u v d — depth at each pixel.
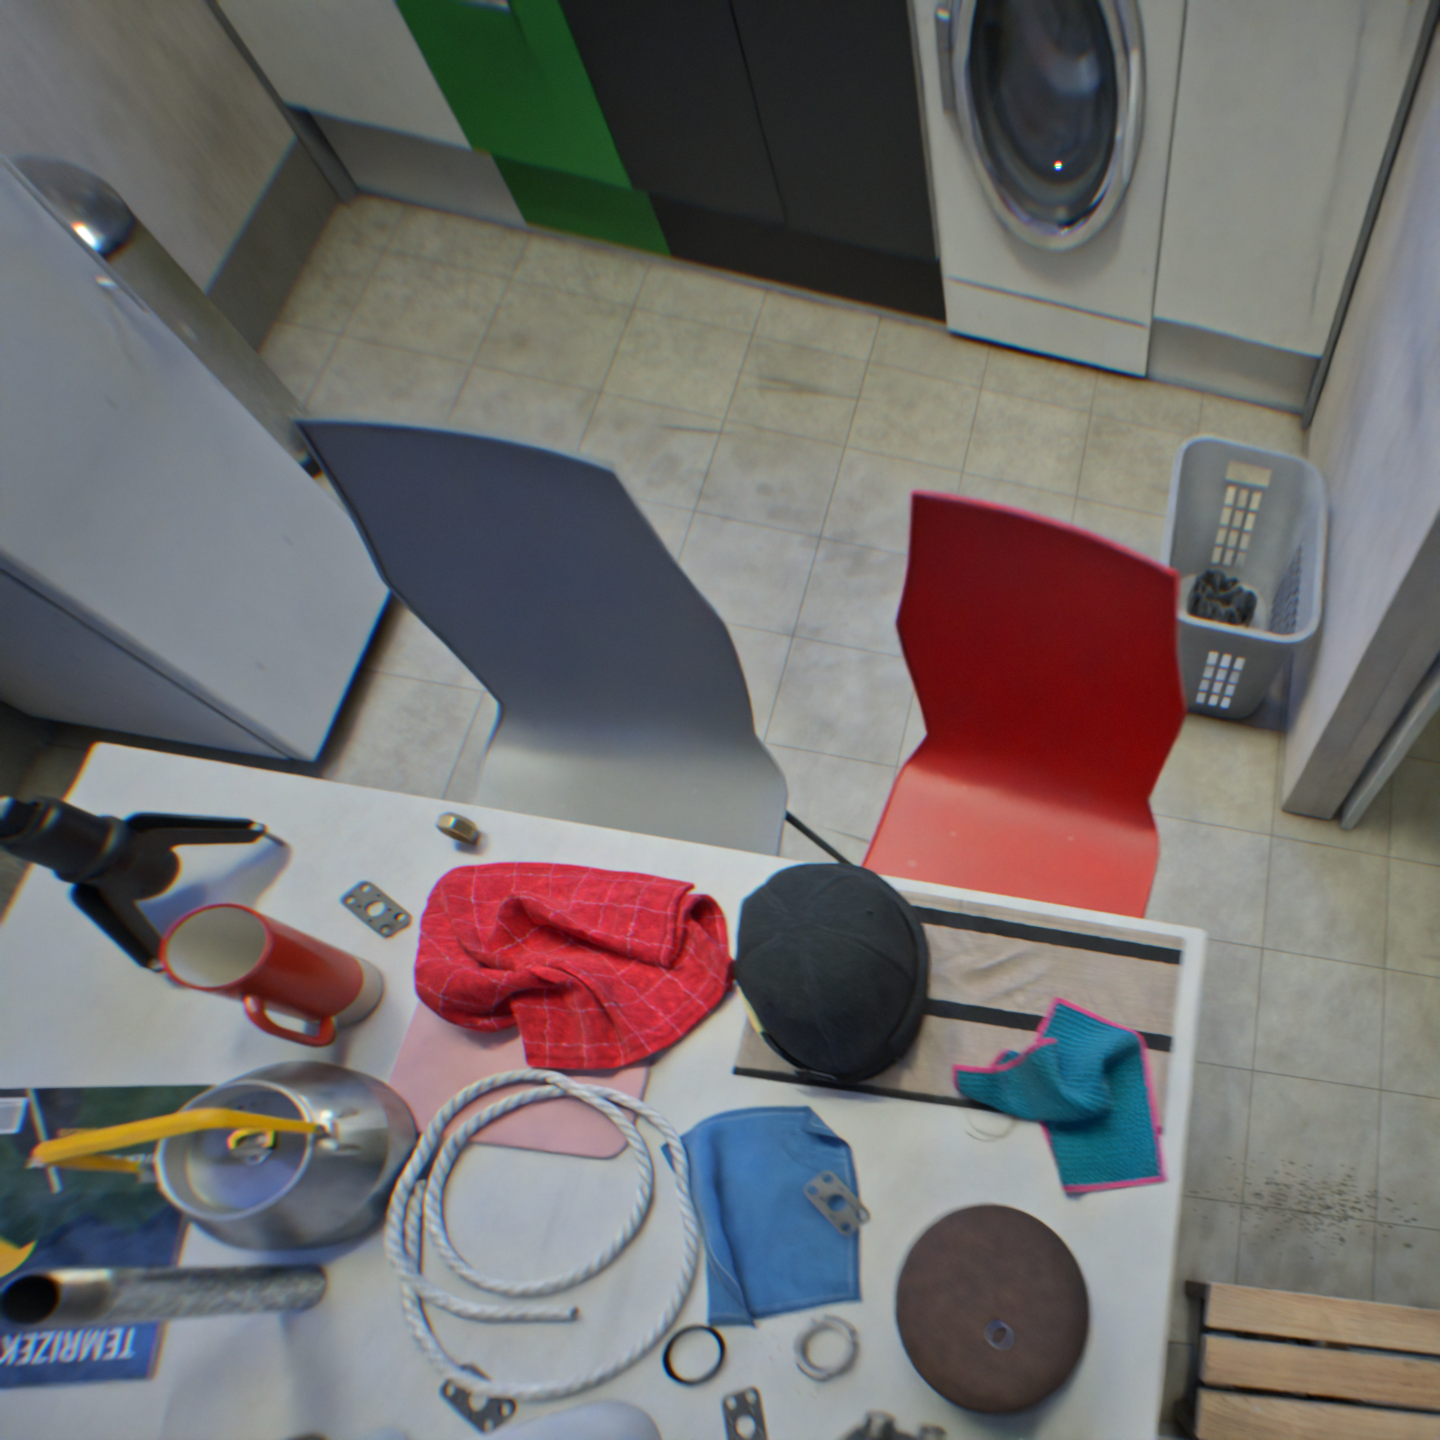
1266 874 1.576
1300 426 1.879
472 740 1.427
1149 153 1.460
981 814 1.024
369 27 1.407
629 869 0.660
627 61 1.409
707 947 0.623
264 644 1.232
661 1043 0.620
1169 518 1.414
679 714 0.940
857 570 1.621
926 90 1.415
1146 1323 0.627
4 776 1.286
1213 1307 0.914
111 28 1.289
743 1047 0.636
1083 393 1.815
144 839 0.555
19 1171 0.547
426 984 0.562
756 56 1.384
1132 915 0.996
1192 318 1.685
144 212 1.361
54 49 1.229
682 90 1.437
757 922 0.533
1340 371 1.630
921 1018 0.640
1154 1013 0.690
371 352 1.593
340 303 1.611
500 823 0.655
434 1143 0.581
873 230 1.604
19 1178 0.546
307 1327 0.552
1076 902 1.009
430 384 1.593
